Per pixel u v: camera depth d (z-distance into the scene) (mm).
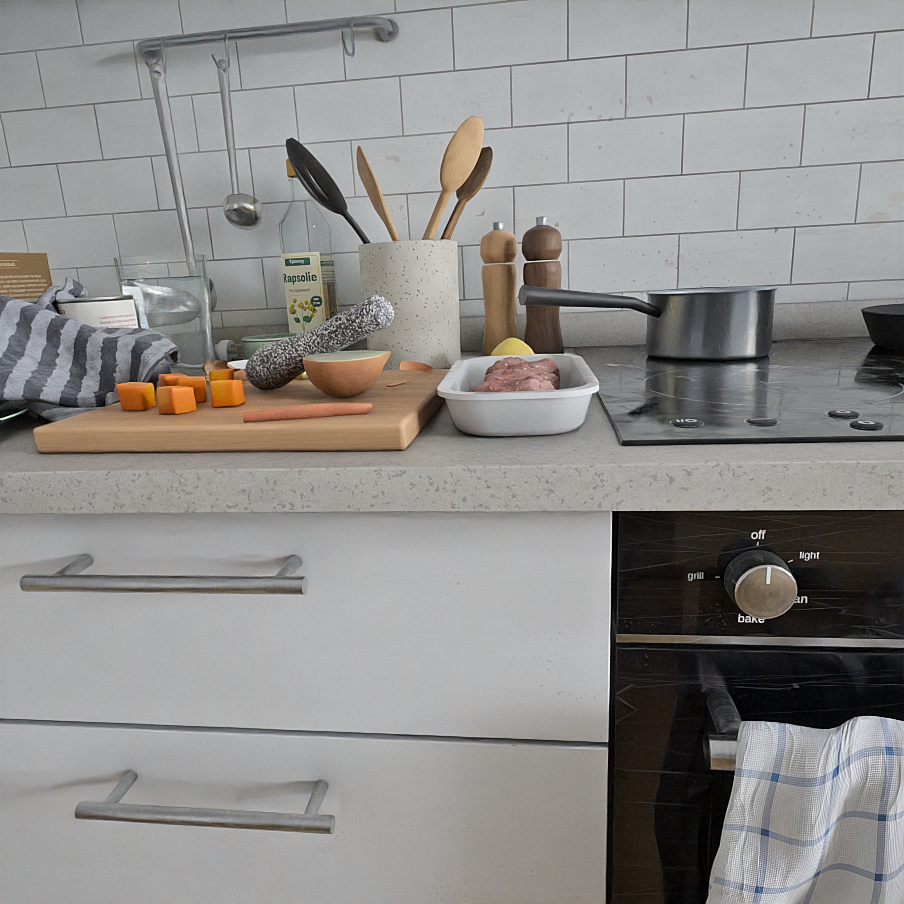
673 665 457
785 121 861
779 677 449
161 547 481
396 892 540
